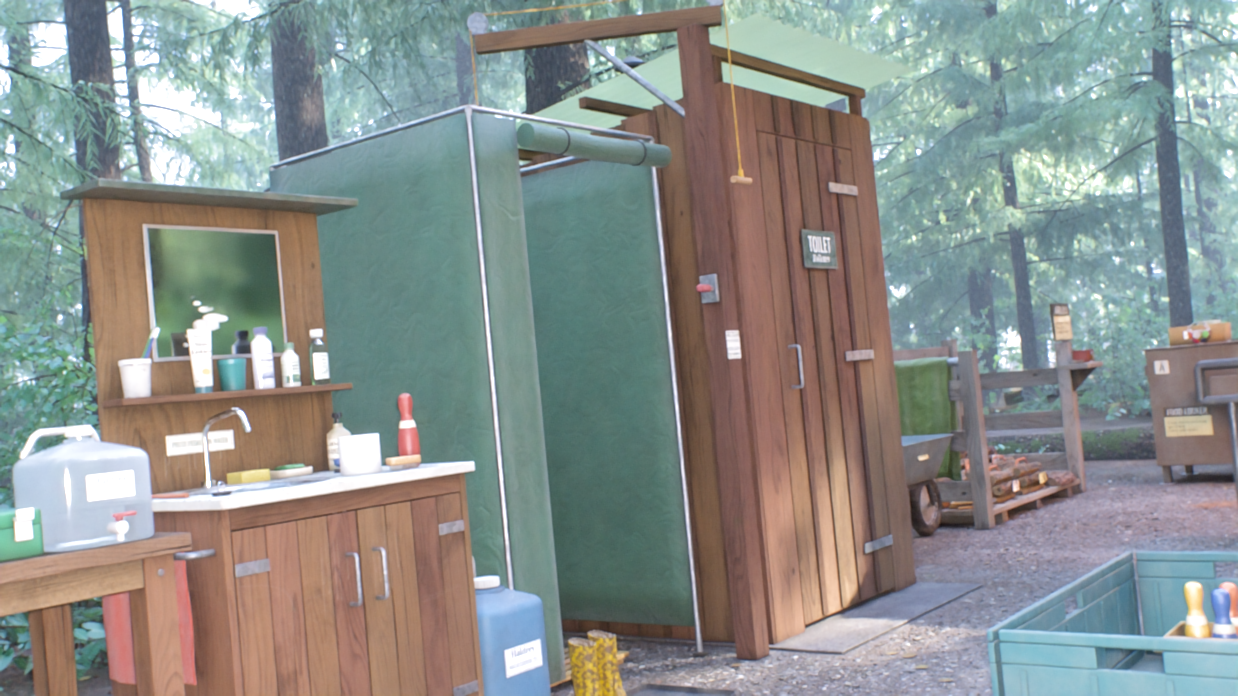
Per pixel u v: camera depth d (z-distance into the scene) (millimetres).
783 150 5011
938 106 22817
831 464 5059
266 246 3481
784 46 4931
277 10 10337
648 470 4735
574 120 5402
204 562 2767
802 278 5033
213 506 2714
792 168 5055
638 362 4747
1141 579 2913
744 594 4444
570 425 4968
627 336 4775
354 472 3181
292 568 2857
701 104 4496
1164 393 8499
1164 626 2884
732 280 4530
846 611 5103
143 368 3063
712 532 4756
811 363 5025
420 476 3161
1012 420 8819
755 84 5368
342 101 29202
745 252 4706
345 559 2979
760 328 4739
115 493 2500
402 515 3134
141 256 3183
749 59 4916
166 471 3180
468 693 3250
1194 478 8763
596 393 4879
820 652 4446
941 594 5278
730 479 4466
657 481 4711
